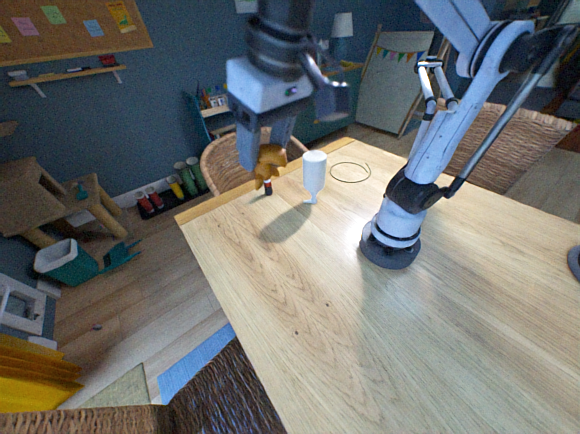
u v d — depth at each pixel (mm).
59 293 1387
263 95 196
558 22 5750
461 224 654
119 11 1362
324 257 599
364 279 543
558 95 3440
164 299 1316
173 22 1552
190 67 1757
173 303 1293
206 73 1850
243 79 194
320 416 364
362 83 2913
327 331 460
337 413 365
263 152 290
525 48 265
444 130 358
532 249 574
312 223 700
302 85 231
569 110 2474
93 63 1418
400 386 385
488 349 417
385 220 500
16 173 1171
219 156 1233
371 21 2649
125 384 1009
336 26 2187
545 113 2961
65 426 364
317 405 374
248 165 291
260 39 174
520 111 802
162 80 1689
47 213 1296
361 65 2357
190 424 568
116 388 1000
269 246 641
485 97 324
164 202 2037
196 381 634
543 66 288
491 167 906
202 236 690
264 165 317
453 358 410
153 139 1866
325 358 424
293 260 599
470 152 983
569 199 1712
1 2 1105
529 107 3143
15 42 1191
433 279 530
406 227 477
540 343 419
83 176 1660
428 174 403
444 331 445
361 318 475
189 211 787
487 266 546
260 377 409
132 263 1536
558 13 5678
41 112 1391
